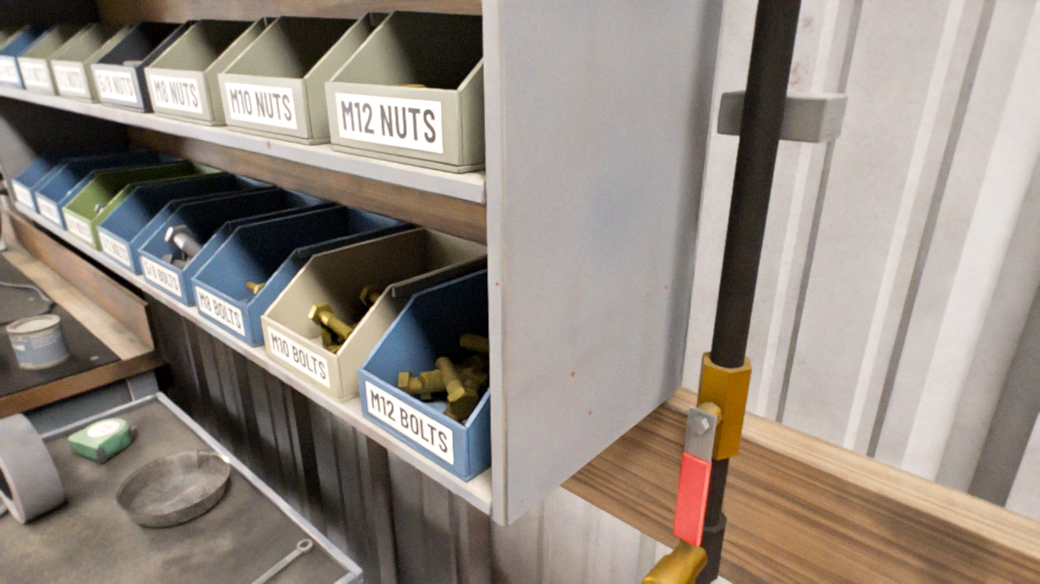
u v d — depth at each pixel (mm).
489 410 354
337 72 341
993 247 504
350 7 582
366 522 1409
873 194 531
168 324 1956
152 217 761
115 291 1338
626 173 340
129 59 593
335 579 806
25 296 1521
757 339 639
